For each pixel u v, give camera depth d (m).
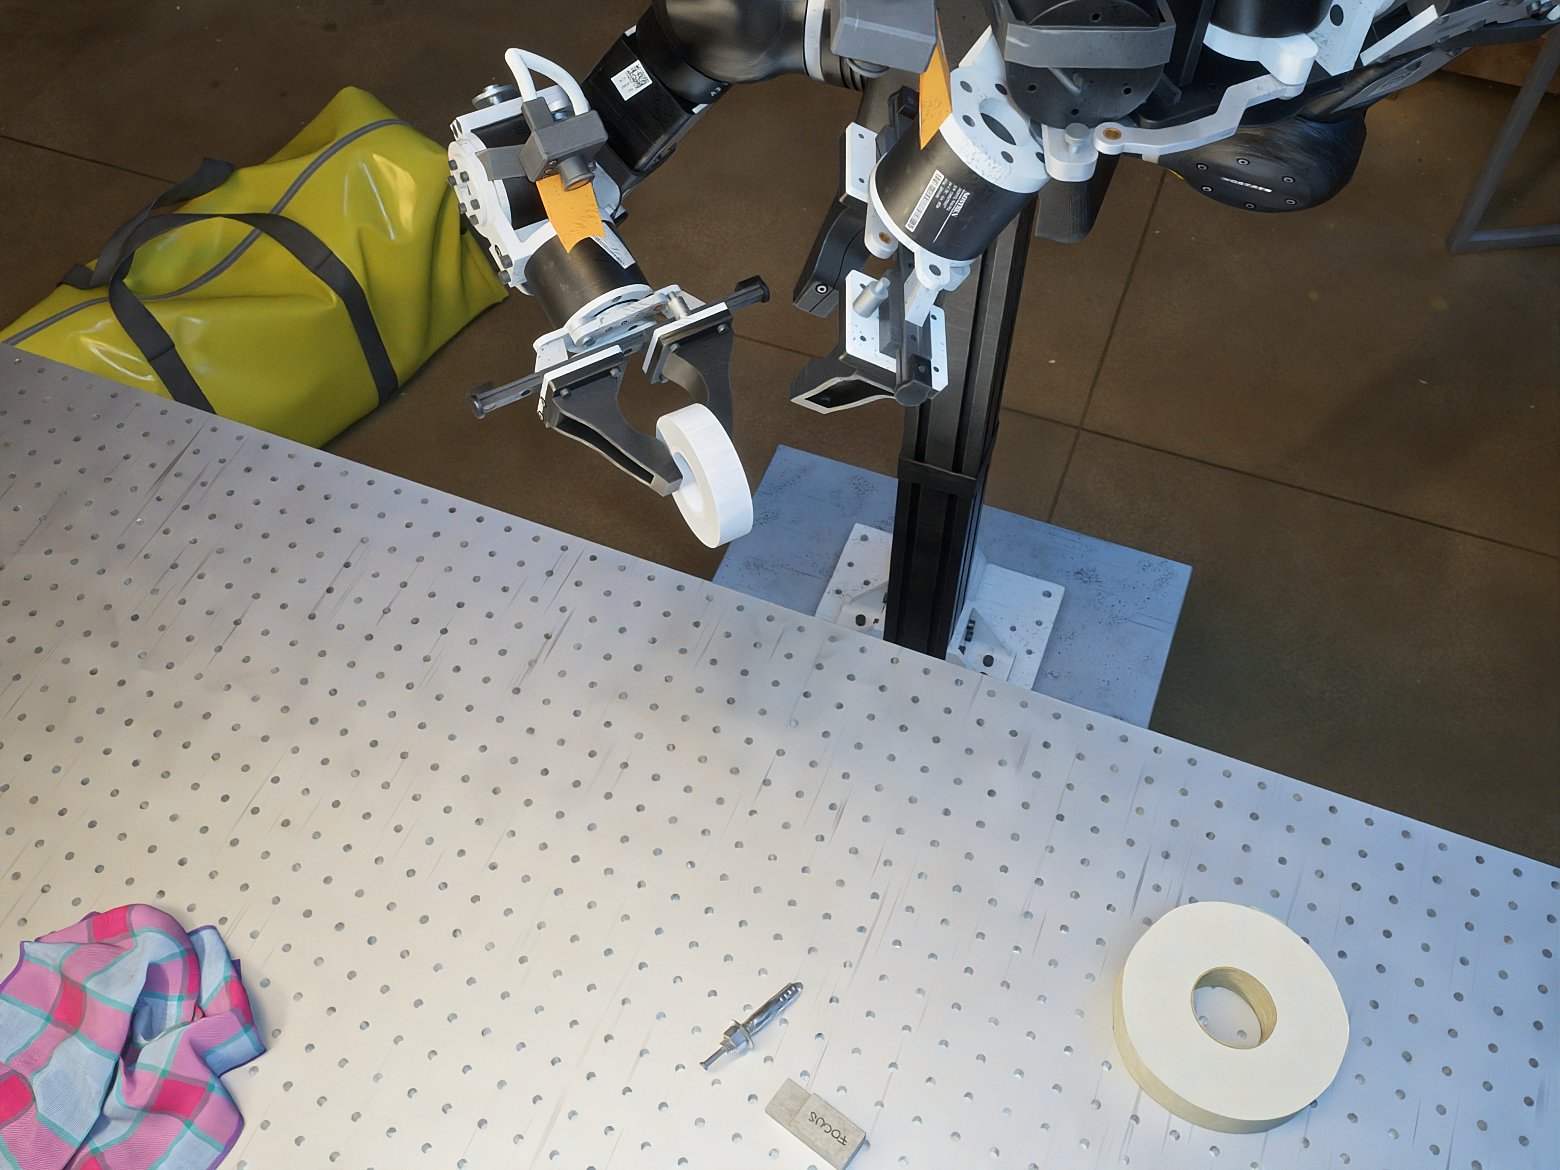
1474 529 2.086
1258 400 2.220
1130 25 0.515
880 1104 0.939
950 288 0.609
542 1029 0.957
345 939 0.991
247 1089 0.937
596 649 1.116
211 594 1.145
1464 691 1.942
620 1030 0.957
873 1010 0.963
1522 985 0.970
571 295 0.766
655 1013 0.963
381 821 1.039
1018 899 1.004
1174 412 2.207
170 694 1.096
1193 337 2.290
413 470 2.154
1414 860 1.018
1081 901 1.003
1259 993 0.944
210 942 0.981
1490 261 2.378
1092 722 1.079
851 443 2.178
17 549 1.169
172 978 0.952
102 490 1.201
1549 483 2.130
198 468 1.213
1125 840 1.028
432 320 2.202
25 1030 0.957
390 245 2.039
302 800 1.048
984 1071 0.941
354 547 1.169
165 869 1.020
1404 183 2.480
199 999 0.961
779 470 1.553
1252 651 1.977
